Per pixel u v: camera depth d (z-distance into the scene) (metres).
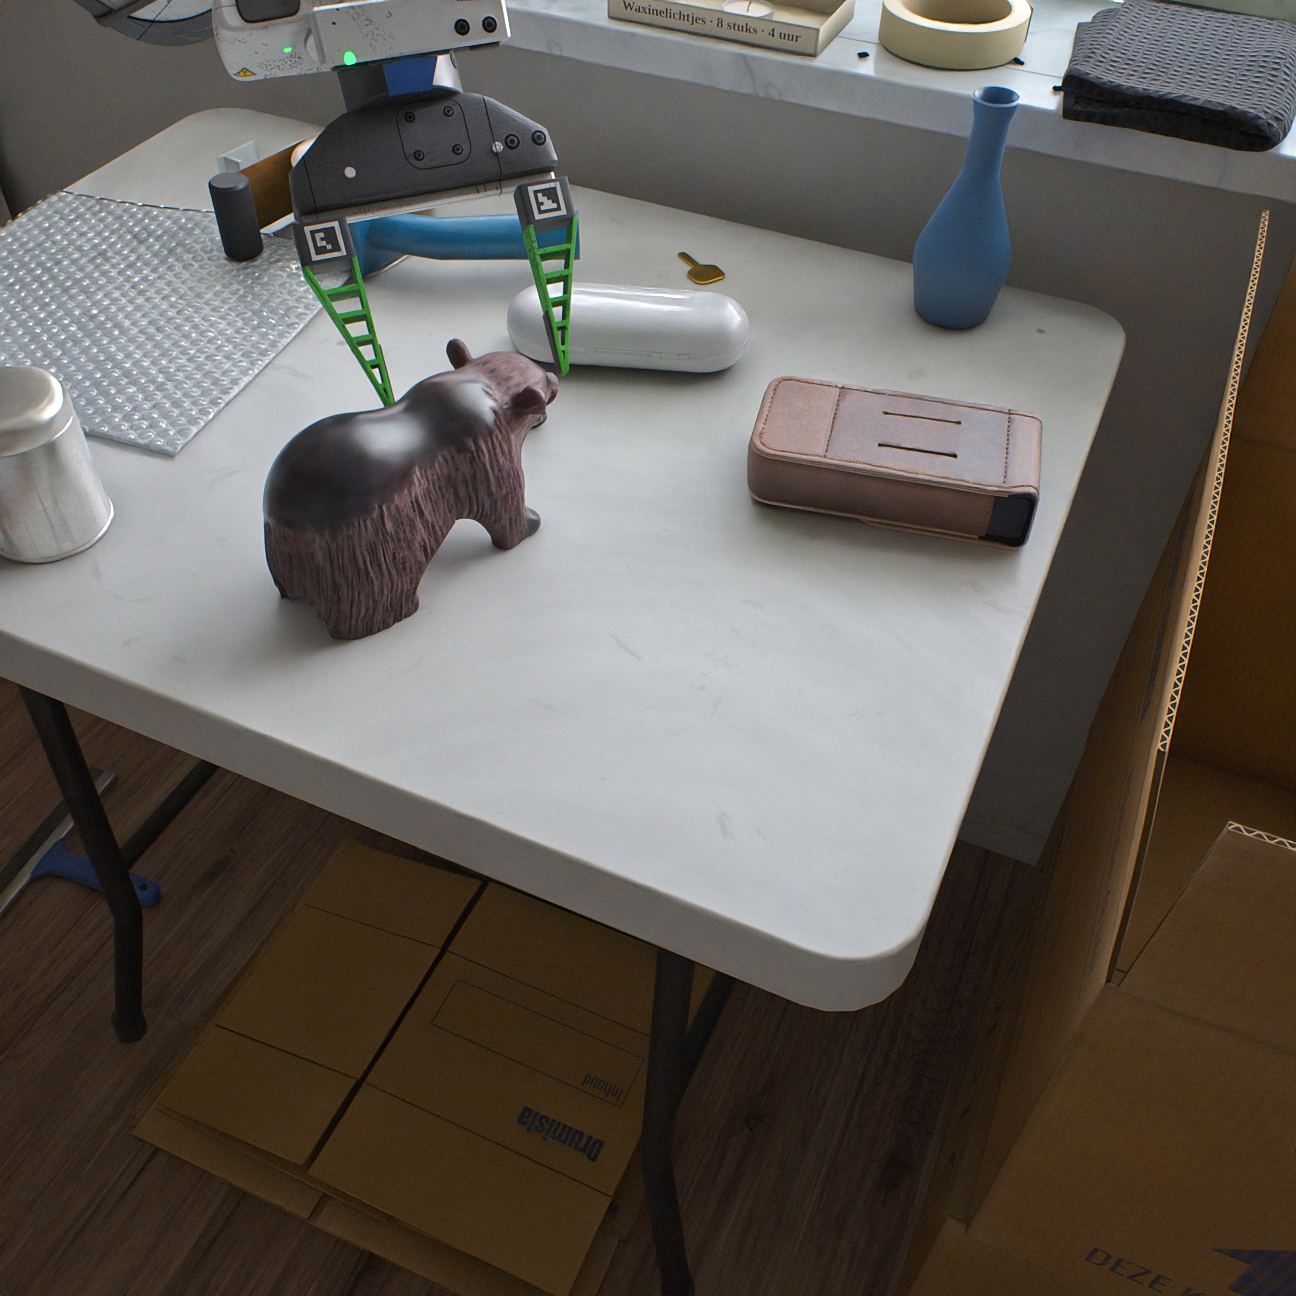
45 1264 1.118
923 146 0.951
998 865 1.428
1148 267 0.940
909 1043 1.277
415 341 0.851
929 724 0.623
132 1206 1.153
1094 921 0.688
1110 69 0.833
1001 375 0.835
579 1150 1.130
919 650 0.658
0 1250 1.125
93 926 1.354
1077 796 1.034
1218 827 1.057
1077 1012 0.640
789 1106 1.229
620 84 1.021
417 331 0.860
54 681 0.668
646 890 0.556
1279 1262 0.692
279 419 0.788
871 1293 1.113
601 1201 1.100
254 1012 1.245
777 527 0.724
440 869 1.346
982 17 0.931
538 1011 1.223
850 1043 1.276
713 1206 1.162
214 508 0.728
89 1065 1.246
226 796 1.477
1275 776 1.083
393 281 0.904
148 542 0.706
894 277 0.920
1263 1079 0.589
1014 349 0.857
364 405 0.800
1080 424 0.798
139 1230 1.139
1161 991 0.573
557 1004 1.229
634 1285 1.114
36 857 1.400
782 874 0.561
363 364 0.669
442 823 0.592
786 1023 1.290
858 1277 1.122
